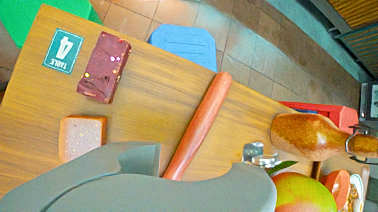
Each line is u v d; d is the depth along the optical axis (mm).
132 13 943
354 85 1980
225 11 1188
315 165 392
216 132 281
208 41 618
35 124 186
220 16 1169
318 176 363
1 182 169
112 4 901
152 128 243
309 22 1604
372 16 1270
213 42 626
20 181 177
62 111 199
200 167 269
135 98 236
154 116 245
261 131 319
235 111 297
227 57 1175
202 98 274
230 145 291
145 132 239
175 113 257
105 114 220
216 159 280
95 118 188
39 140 187
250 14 1279
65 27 202
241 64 1219
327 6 1372
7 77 701
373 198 1882
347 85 1893
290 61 1441
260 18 1320
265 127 324
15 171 175
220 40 1159
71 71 204
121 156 73
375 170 1749
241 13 1244
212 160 277
